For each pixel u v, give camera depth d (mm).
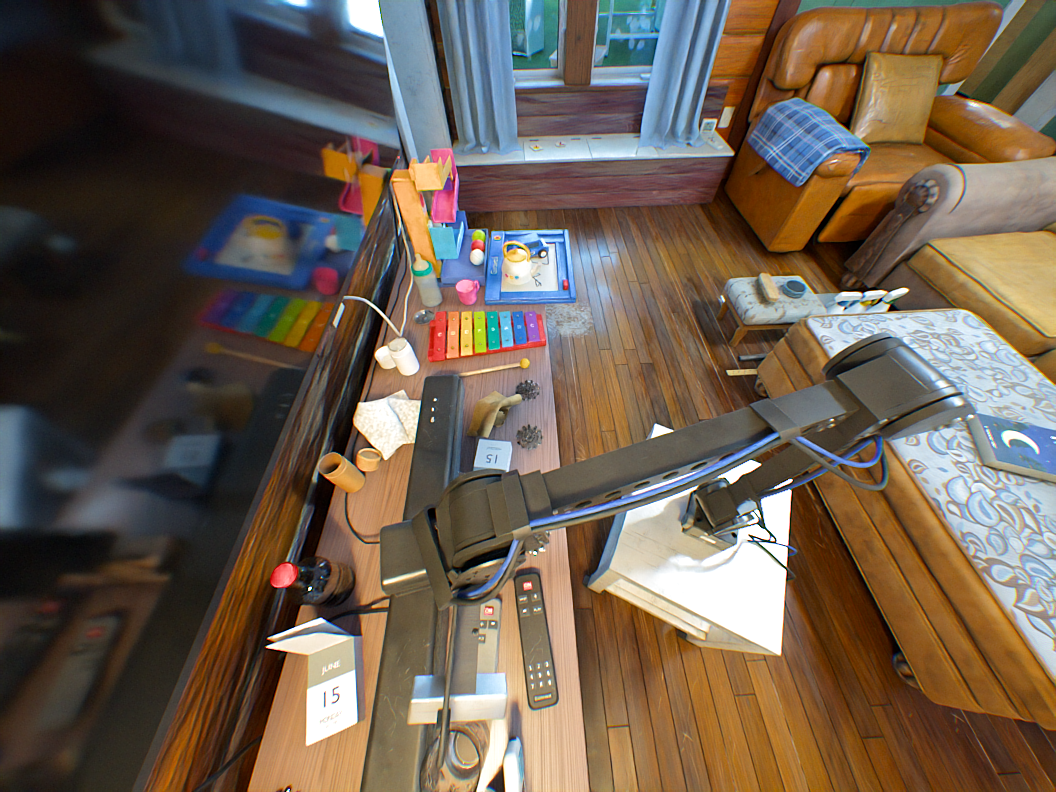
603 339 1731
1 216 178
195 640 313
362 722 499
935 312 1234
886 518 965
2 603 184
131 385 247
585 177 2280
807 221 1893
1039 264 1380
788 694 963
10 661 189
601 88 2163
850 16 1761
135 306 247
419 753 438
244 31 340
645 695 965
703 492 647
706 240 2206
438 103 1925
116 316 235
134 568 254
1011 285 1312
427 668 486
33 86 188
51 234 198
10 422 184
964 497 849
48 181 196
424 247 951
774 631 660
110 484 235
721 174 2308
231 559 354
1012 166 1431
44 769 206
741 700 957
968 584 780
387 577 301
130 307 244
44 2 191
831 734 916
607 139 2324
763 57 2094
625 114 2288
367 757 437
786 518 777
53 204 199
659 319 1807
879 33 1795
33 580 197
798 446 295
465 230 1163
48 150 195
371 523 657
